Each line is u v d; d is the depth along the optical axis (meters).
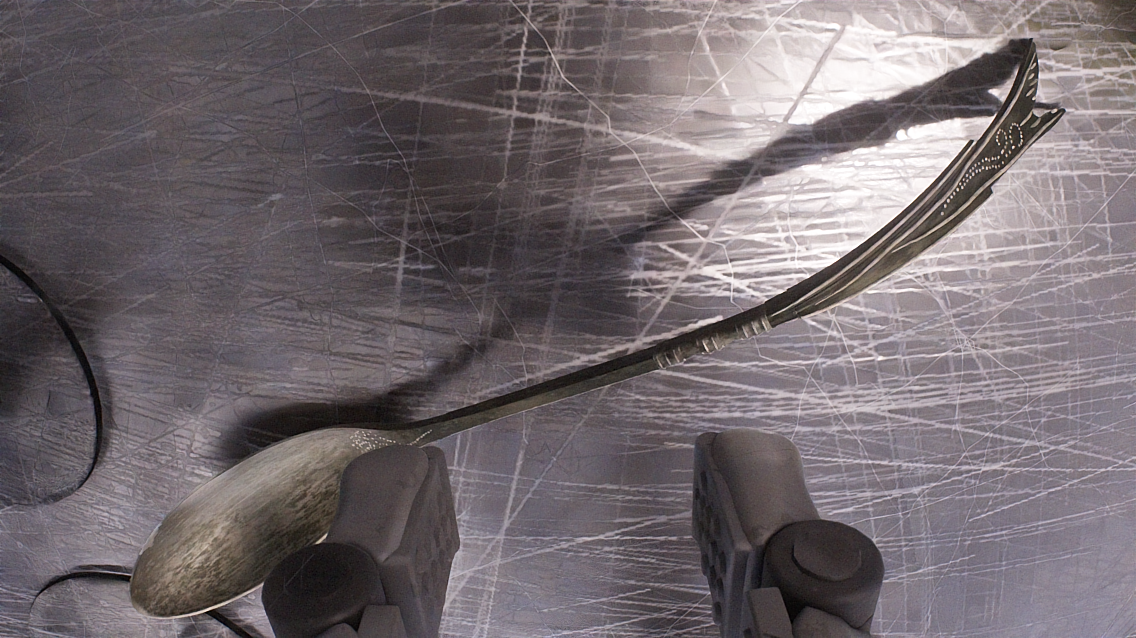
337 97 0.131
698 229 0.140
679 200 0.138
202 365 0.154
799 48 0.126
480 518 0.167
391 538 0.082
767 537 0.079
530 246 0.142
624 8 0.124
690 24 0.125
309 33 0.127
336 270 0.145
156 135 0.135
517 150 0.135
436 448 0.099
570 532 0.168
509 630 0.181
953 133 0.130
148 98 0.132
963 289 0.143
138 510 0.171
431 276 0.145
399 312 0.148
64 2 0.124
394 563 0.081
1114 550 0.170
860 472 0.160
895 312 0.145
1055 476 0.161
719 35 0.126
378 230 0.141
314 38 0.127
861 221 0.138
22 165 0.137
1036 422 0.155
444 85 0.130
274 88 0.131
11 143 0.135
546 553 0.171
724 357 0.150
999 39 0.123
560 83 0.130
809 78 0.128
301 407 0.157
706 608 0.177
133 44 0.127
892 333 0.147
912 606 0.177
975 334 0.146
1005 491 0.162
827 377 0.151
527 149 0.135
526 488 0.164
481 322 0.148
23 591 0.187
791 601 0.072
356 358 0.152
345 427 0.151
